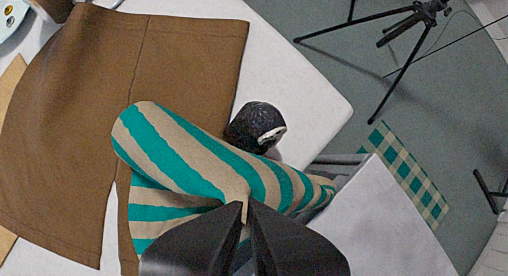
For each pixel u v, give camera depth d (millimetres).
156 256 68
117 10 284
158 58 284
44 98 247
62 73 247
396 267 331
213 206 226
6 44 261
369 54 1125
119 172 273
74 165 263
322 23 1107
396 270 331
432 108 1153
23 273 247
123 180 273
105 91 275
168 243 76
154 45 285
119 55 280
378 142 1101
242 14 302
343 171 372
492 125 1215
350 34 1120
